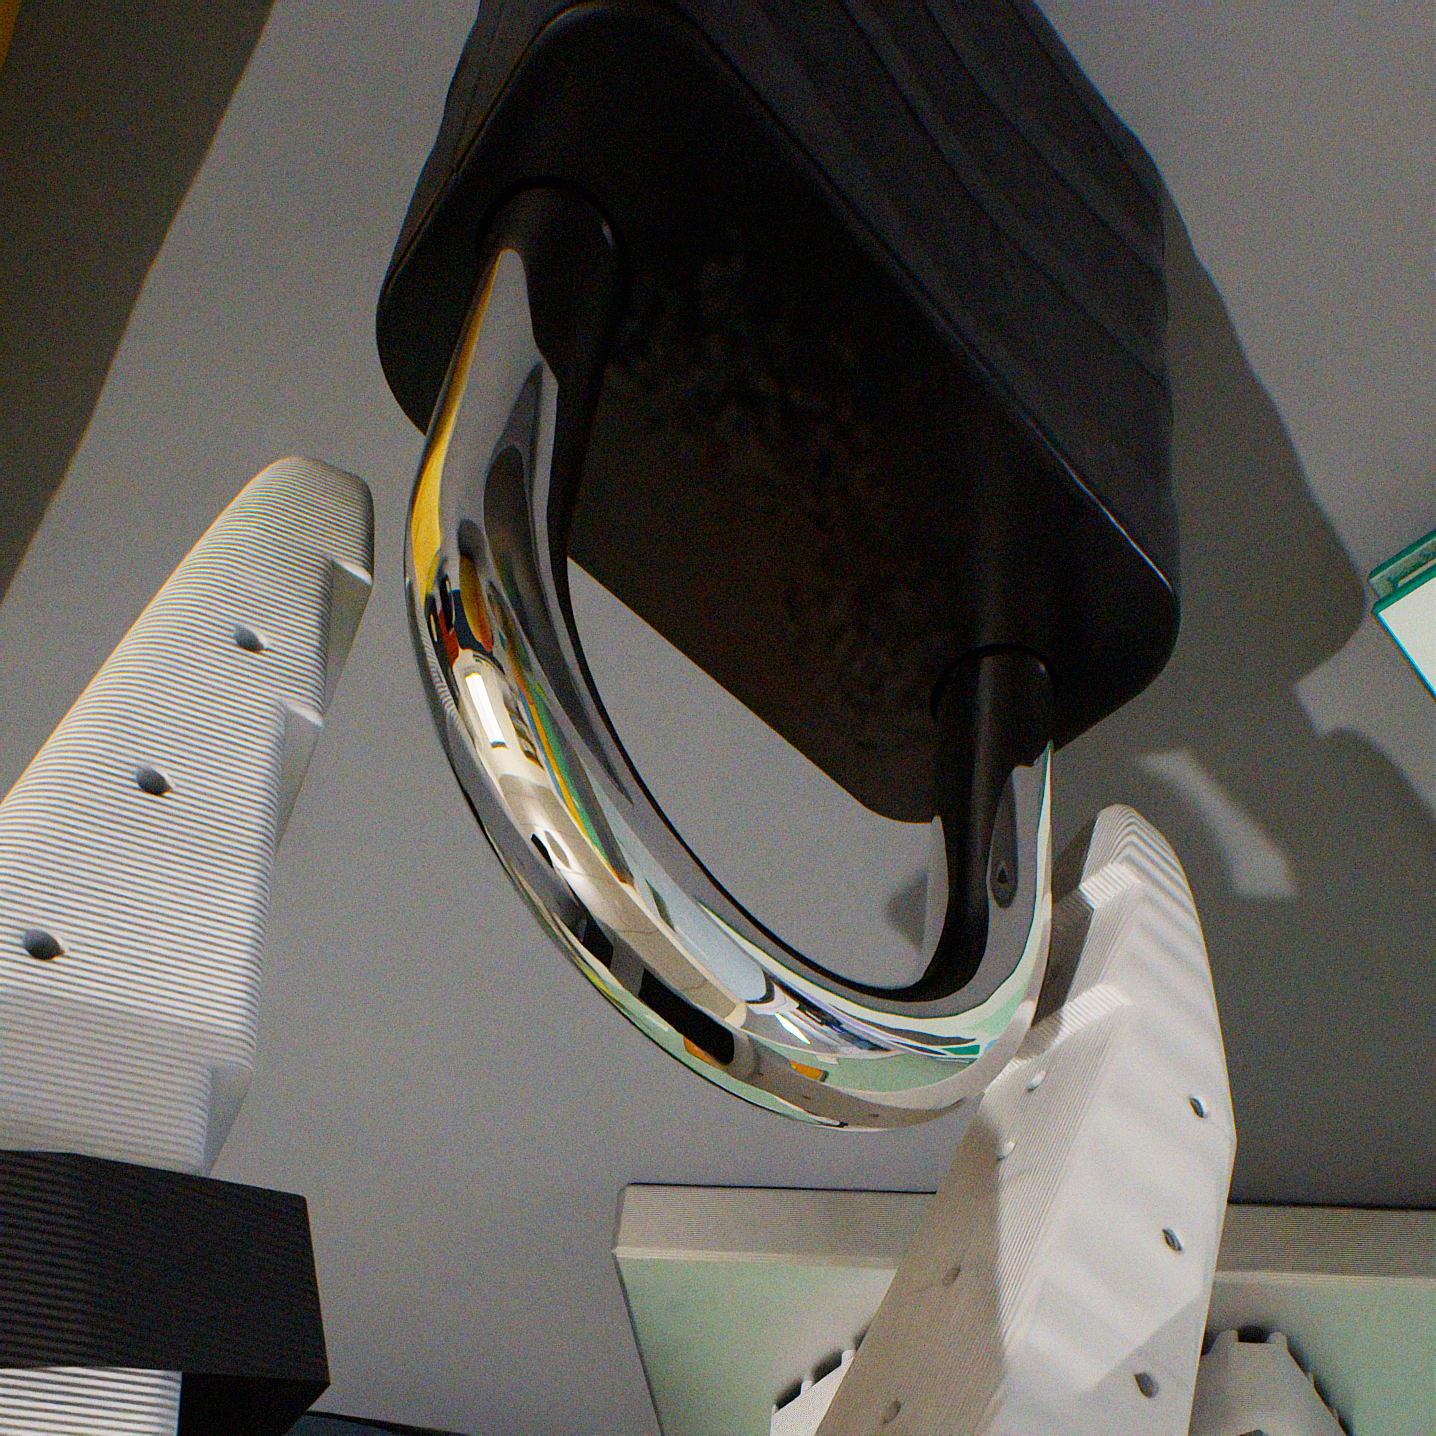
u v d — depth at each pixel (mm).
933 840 94
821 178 75
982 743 94
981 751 93
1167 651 96
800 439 86
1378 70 106
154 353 135
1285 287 119
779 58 75
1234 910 179
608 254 77
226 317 131
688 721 164
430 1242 280
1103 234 100
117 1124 58
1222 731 157
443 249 79
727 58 71
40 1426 53
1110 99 109
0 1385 53
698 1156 242
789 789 171
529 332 71
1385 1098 207
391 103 115
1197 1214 85
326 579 71
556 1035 218
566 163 75
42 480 148
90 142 120
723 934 68
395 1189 264
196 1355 55
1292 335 122
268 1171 264
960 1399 76
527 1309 300
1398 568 137
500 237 75
